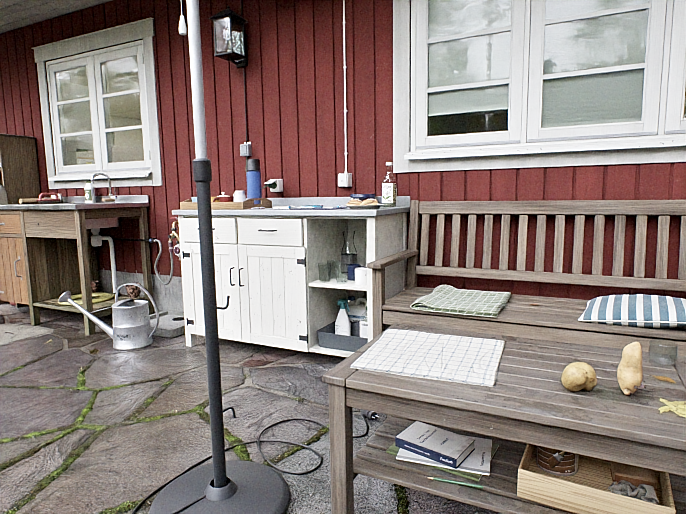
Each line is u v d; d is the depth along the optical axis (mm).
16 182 4061
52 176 4149
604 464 1331
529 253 2460
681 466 934
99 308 3320
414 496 1480
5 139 3969
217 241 2744
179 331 3204
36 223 3379
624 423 979
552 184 2371
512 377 1230
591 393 1125
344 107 2817
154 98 3493
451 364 1319
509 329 1948
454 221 2540
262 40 3027
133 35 3508
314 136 2944
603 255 2309
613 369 1271
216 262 2772
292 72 2958
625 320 1780
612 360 1338
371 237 2318
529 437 1061
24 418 2047
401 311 2172
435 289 2417
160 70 3446
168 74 3416
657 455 951
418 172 2684
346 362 1360
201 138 1287
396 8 2604
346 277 2668
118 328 2930
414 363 1330
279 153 3075
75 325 3543
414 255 2618
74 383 2426
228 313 2779
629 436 952
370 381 1221
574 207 2274
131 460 1706
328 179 2937
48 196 4233
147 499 1479
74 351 2932
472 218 2498
